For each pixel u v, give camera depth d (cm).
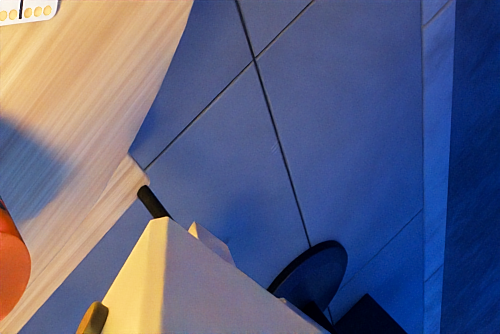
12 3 40.4
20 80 45.2
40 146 49.8
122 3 46.0
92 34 46.2
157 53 50.6
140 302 6.9
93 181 55.3
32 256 56.7
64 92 47.9
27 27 43.0
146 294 7.0
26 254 36.0
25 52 44.0
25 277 37.1
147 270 7.5
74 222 57.1
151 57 50.5
